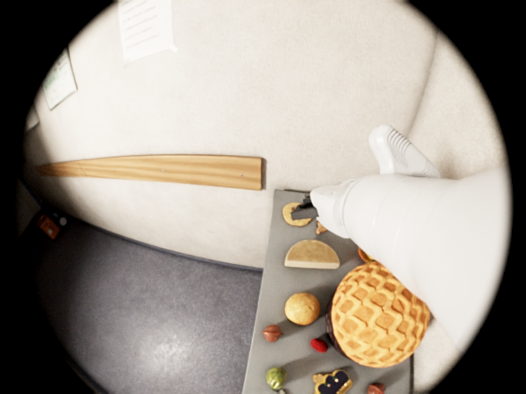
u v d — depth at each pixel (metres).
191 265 1.265
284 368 0.236
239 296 1.112
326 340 0.272
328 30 0.244
